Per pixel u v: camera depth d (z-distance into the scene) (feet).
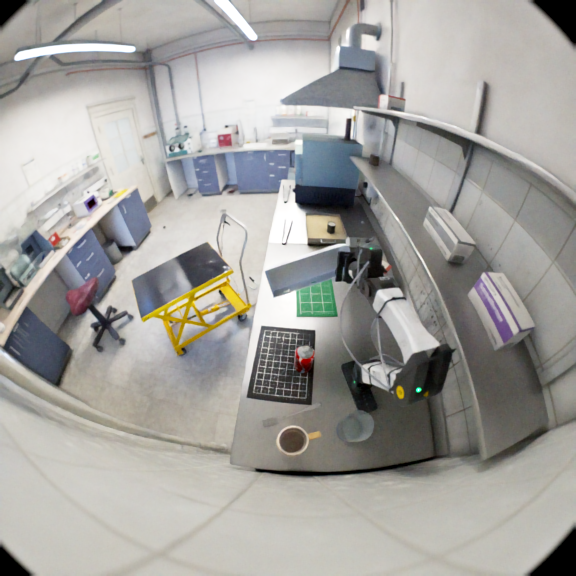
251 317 6.431
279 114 10.026
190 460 1.560
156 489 0.485
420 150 2.255
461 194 1.617
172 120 10.425
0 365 0.387
